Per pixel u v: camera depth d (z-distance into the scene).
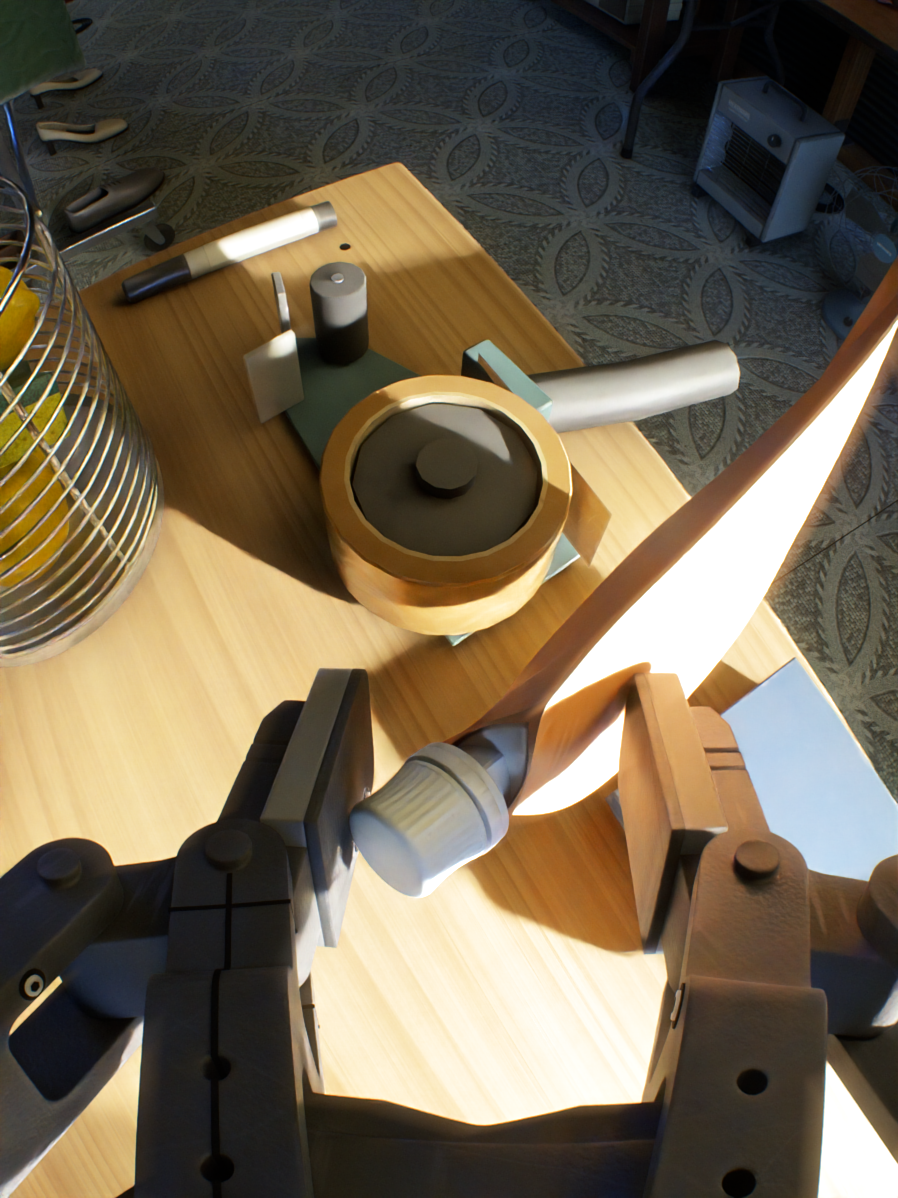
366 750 0.120
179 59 2.033
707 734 0.105
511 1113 0.265
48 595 0.351
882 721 1.196
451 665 0.338
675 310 1.541
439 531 0.304
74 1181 0.246
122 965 0.075
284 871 0.078
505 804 0.103
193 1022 0.055
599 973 0.287
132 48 2.101
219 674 0.337
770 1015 0.053
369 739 0.123
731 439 1.412
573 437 0.383
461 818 0.099
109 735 0.326
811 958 0.070
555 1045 0.276
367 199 0.457
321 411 0.383
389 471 0.314
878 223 1.303
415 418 0.326
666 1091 0.052
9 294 0.209
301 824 0.087
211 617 0.347
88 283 1.597
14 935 0.067
